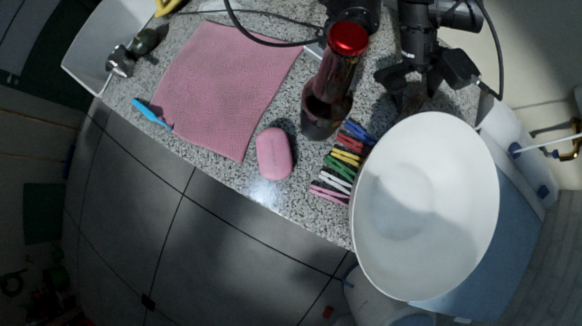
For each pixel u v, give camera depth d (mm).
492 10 178
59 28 483
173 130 337
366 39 103
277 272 1177
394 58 344
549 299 198
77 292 1168
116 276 1179
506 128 307
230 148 335
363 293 838
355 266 1110
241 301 1170
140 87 347
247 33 187
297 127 340
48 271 882
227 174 338
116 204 1201
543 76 182
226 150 335
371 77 342
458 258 248
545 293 233
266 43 211
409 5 164
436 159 308
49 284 862
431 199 330
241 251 1183
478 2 94
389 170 333
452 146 275
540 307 221
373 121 339
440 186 320
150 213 1196
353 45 103
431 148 300
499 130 320
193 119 339
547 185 295
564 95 148
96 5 688
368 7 189
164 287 1175
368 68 343
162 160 1209
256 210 1192
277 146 309
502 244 326
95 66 560
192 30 351
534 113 281
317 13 349
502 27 192
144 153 1212
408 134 286
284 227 1187
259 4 351
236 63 342
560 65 115
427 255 293
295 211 335
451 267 245
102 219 1198
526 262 320
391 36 346
